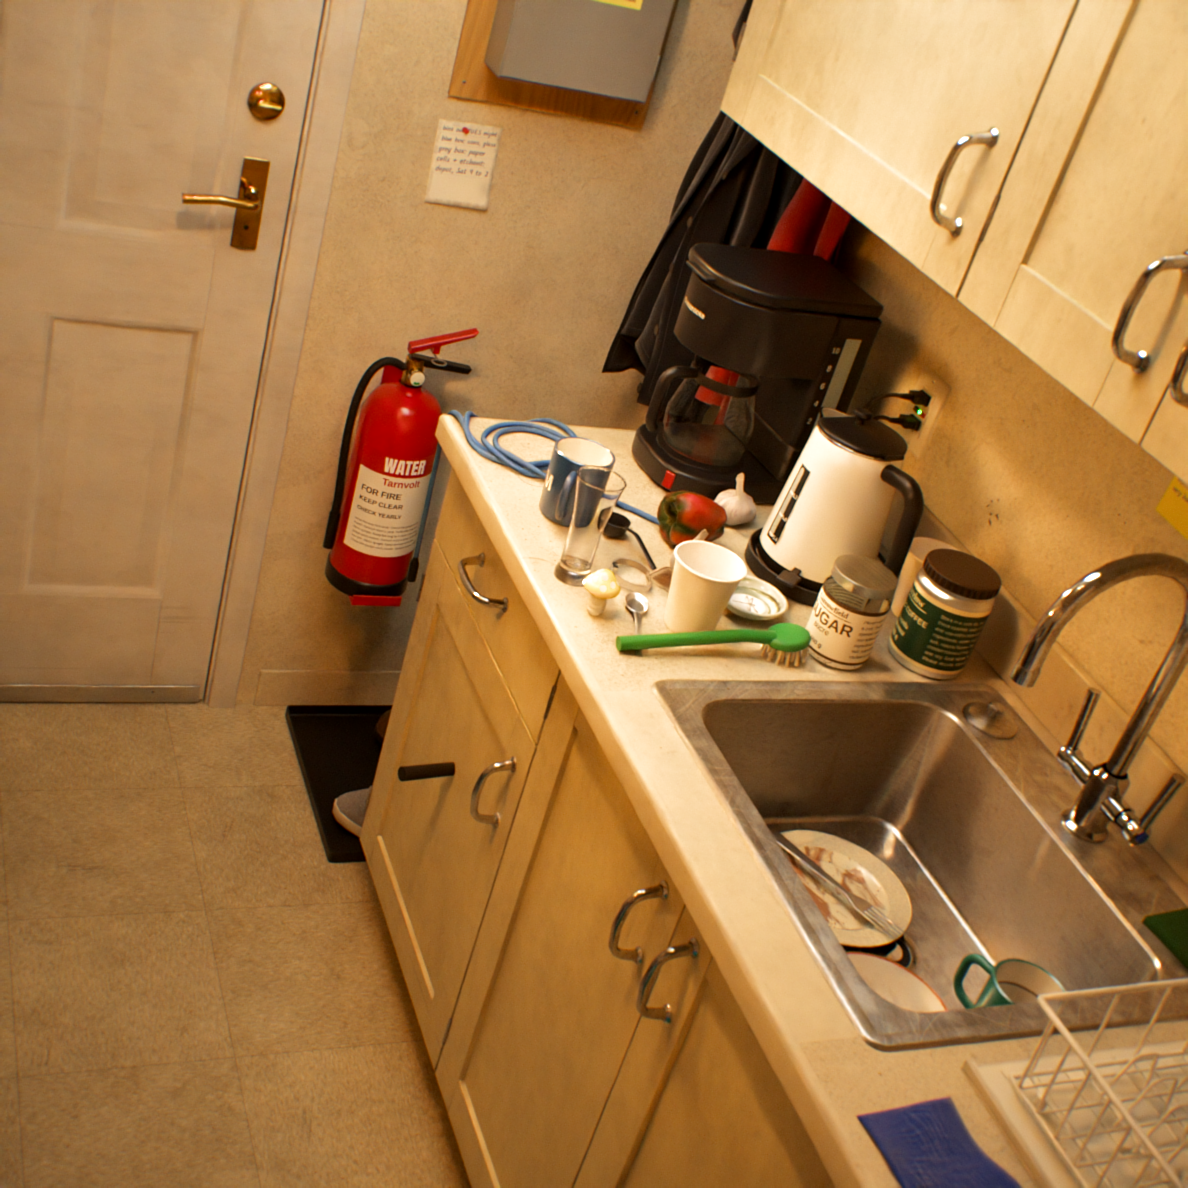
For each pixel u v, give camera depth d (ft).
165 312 8.269
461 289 8.762
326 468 9.124
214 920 8.252
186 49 7.567
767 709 5.878
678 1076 5.219
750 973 4.568
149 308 8.227
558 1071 6.111
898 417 7.119
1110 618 6.019
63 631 9.161
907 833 6.306
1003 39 5.148
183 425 8.689
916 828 6.261
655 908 5.358
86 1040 7.389
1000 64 5.158
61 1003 7.534
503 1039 6.642
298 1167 7.101
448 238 8.561
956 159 5.122
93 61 7.473
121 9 7.368
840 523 6.455
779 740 5.983
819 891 5.859
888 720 6.139
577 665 5.748
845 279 7.124
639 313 8.559
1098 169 4.721
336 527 8.919
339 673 9.976
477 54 8.004
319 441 9.007
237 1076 7.440
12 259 7.845
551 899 6.234
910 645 6.307
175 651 9.502
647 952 5.401
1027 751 6.032
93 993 7.636
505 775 6.661
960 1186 4.075
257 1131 7.207
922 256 5.466
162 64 7.569
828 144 6.041
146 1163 6.914
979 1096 4.369
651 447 7.236
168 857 8.559
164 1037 7.522
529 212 8.635
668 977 5.254
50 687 9.333
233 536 9.175
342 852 8.836
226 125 7.847
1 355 8.105
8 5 7.188
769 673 6.040
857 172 5.853
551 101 8.279
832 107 6.071
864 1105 4.237
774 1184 4.653
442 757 7.476
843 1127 4.149
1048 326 4.861
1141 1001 4.914
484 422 7.302
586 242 8.857
